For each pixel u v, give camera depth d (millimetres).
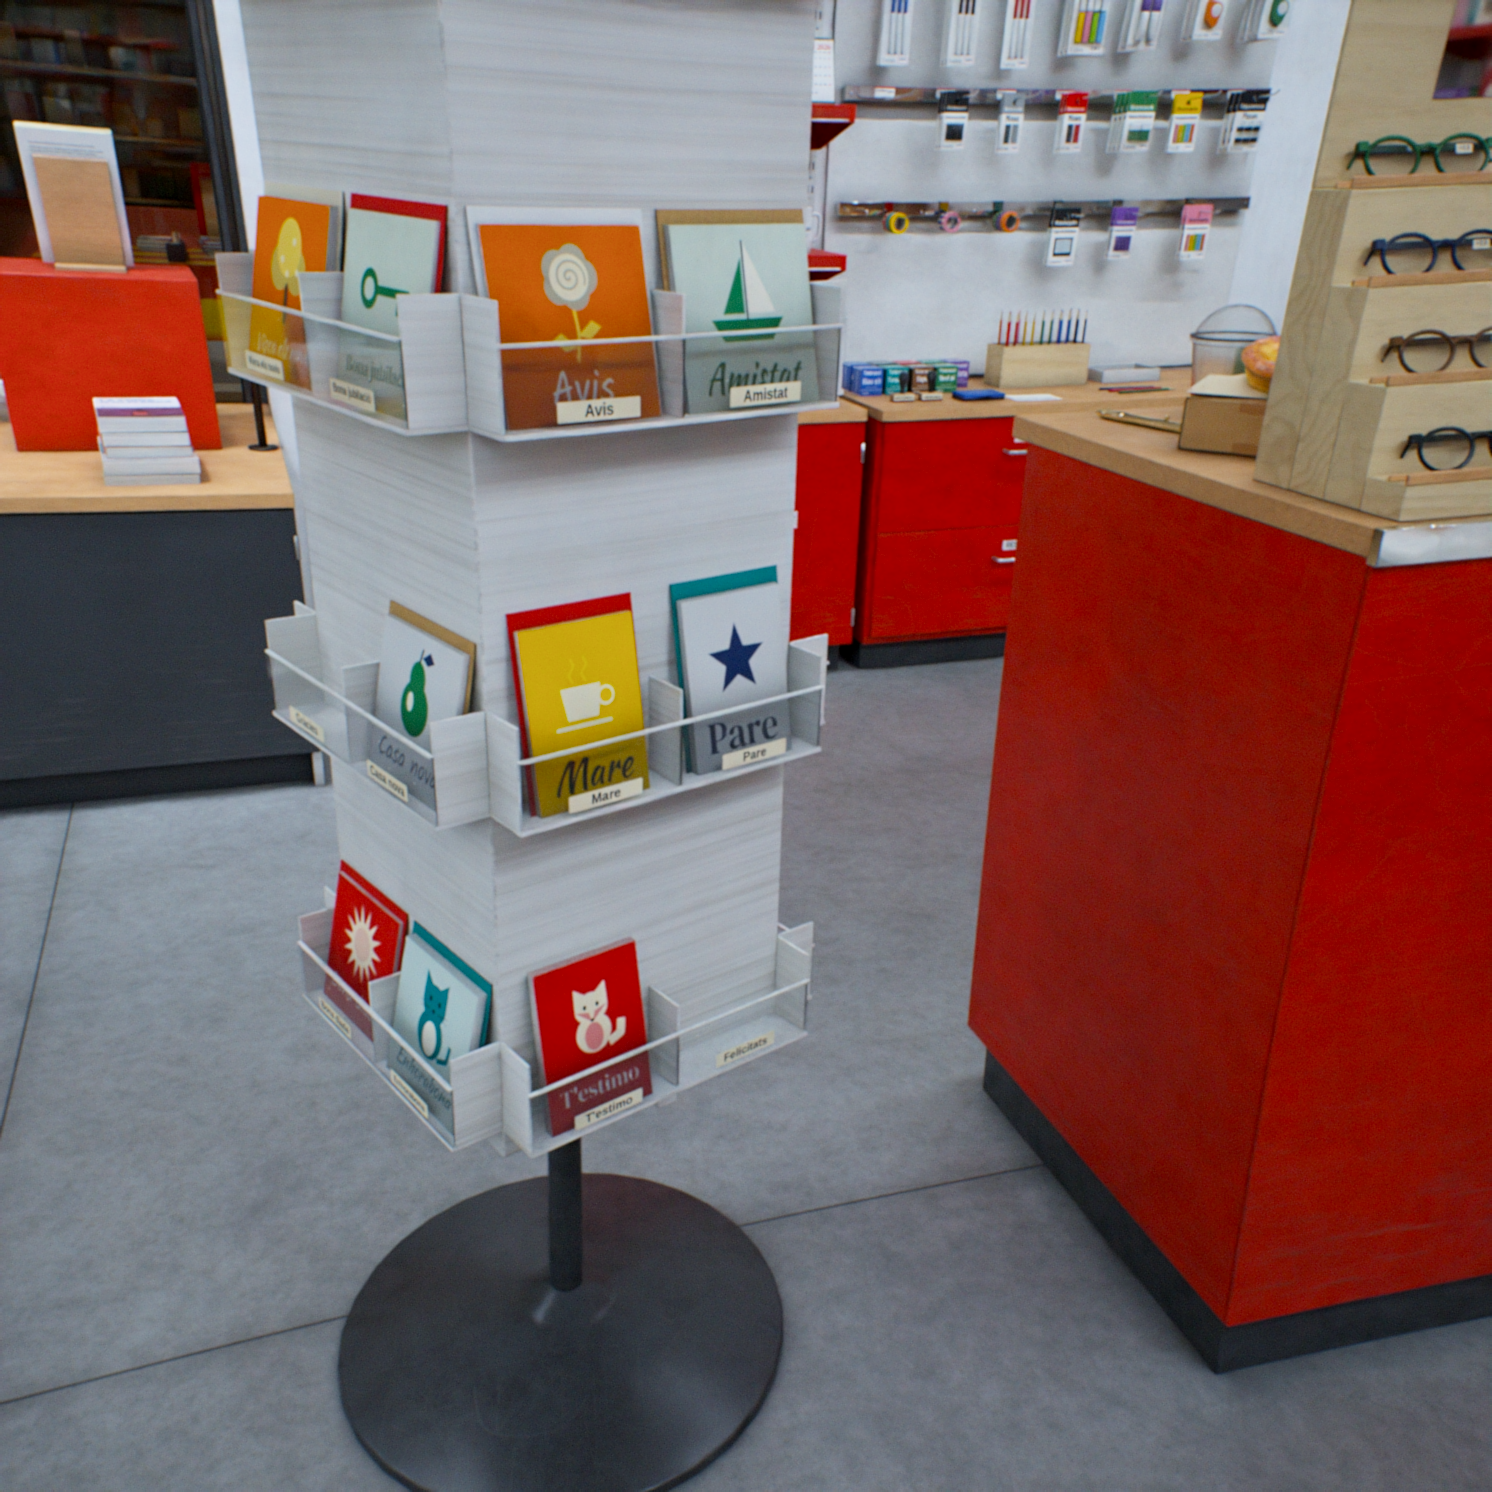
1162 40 3750
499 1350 1549
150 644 2736
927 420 3483
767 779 1329
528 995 1232
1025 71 3666
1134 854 1602
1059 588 1692
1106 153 3811
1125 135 3678
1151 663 1535
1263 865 1399
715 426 1162
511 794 1109
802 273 1147
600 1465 1443
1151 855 1571
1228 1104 1496
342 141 1072
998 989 1946
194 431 2999
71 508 2608
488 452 1043
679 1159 1888
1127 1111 1677
